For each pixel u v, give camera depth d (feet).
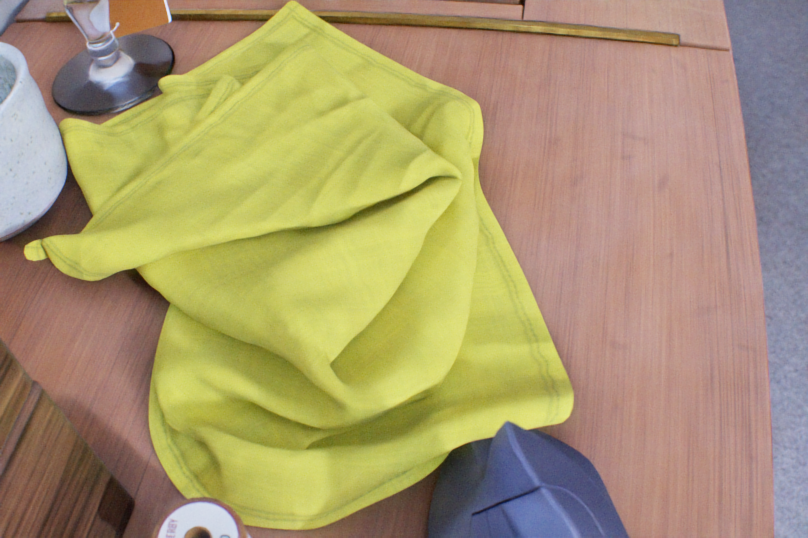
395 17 1.490
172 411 0.984
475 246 1.108
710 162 1.205
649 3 1.482
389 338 1.002
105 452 0.987
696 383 0.970
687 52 1.382
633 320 1.039
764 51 5.257
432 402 0.982
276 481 0.868
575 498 0.669
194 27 1.568
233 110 1.324
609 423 0.950
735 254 1.089
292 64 1.370
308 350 0.906
